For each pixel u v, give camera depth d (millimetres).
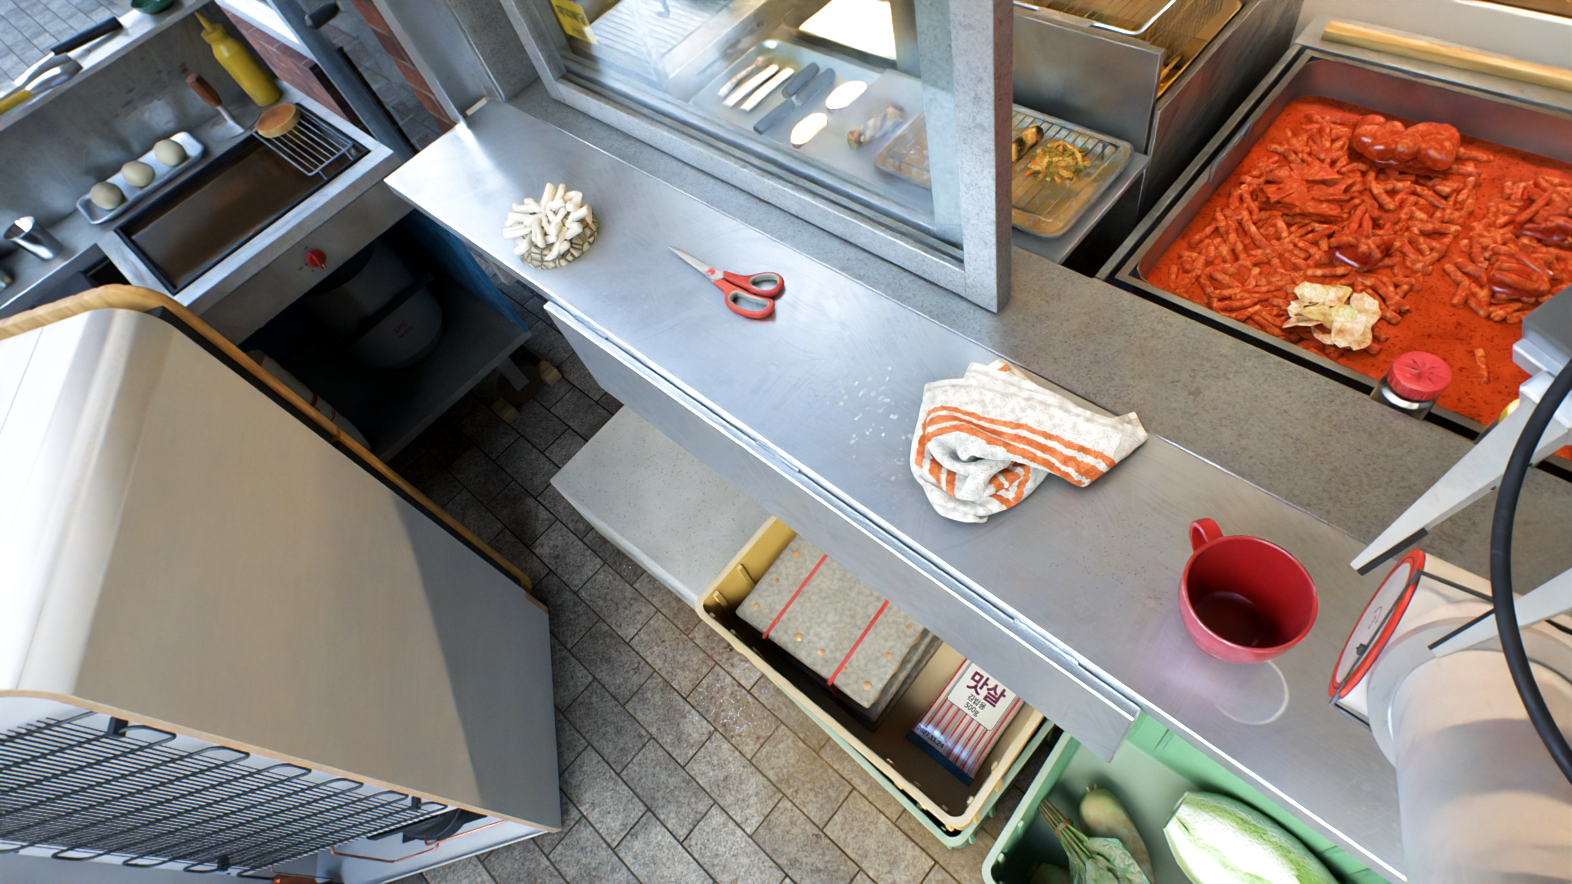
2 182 1652
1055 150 1034
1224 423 839
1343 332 988
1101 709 759
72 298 1034
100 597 844
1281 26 1212
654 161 1257
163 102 1780
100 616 837
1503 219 1047
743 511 1660
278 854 1413
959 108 761
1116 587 771
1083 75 1059
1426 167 1096
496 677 1587
